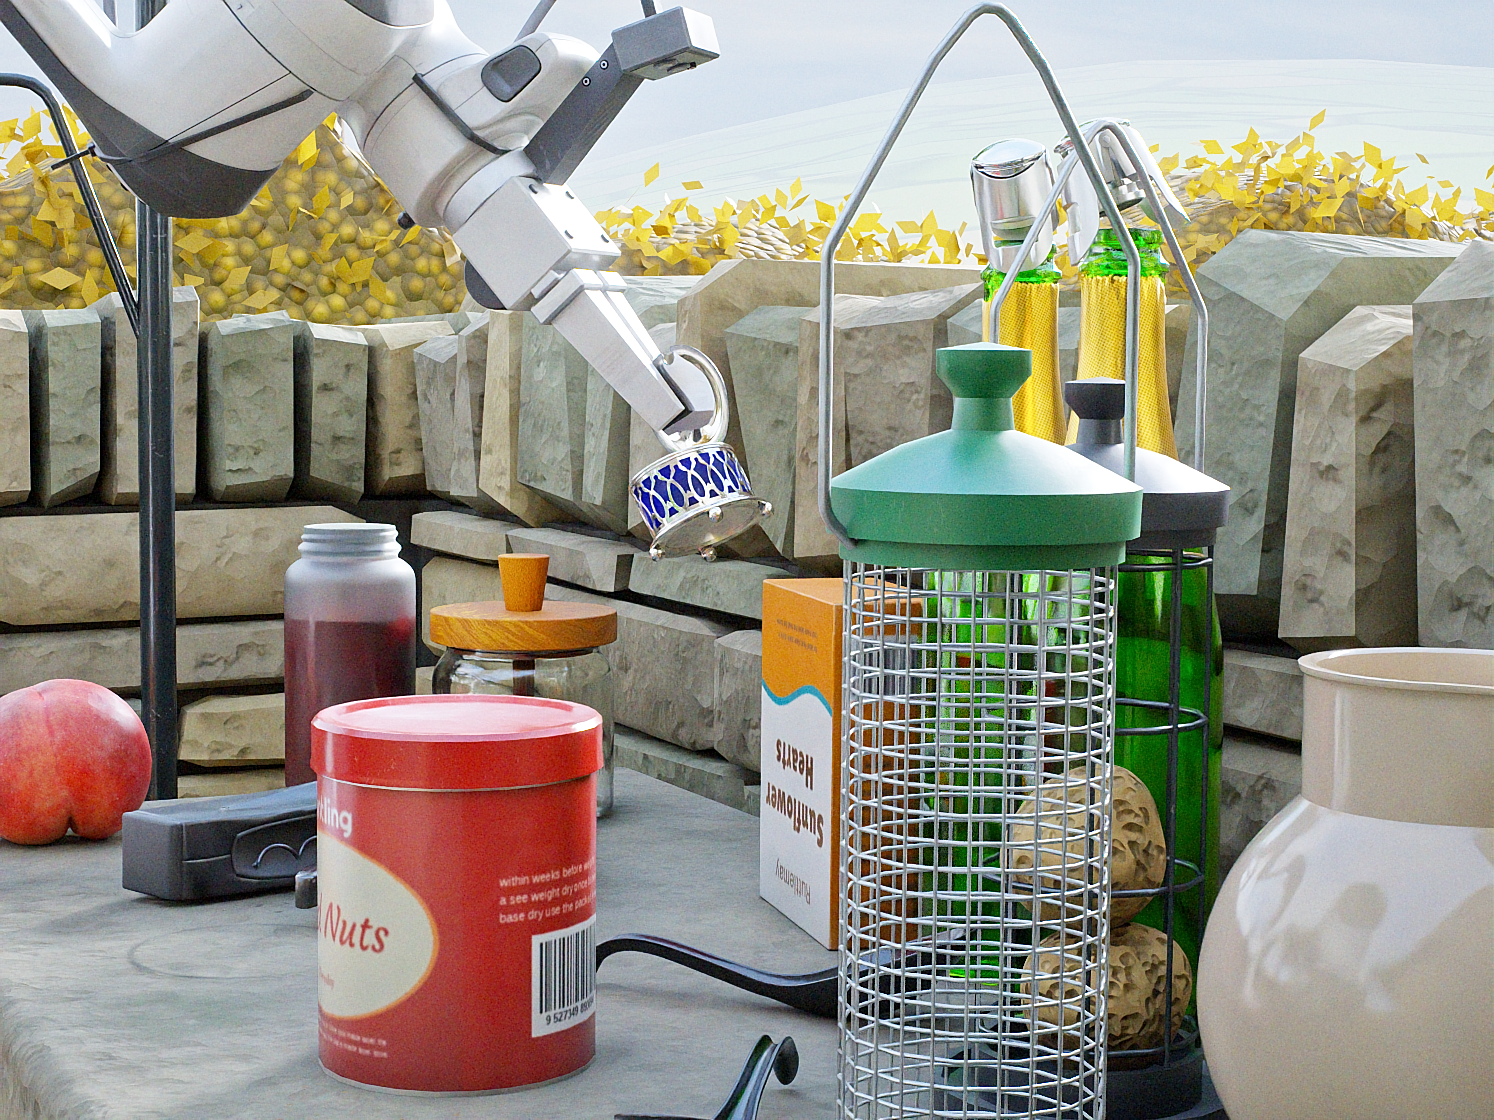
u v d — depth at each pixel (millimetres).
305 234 5580
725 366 1490
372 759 836
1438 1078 642
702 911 1125
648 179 6668
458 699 923
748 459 1477
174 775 1679
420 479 2038
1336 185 6889
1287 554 1003
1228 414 1047
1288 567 1002
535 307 1288
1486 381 906
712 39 1286
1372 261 1040
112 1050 893
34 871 1197
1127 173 891
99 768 1241
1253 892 691
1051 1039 814
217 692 1986
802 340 1383
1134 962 807
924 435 1280
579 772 856
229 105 1229
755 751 1425
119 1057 885
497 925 840
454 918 836
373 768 836
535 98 1291
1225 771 1051
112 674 1926
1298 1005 663
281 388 1959
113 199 5453
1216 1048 696
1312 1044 659
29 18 1211
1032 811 815
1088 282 902
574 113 1290
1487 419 907
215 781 1970
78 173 1629
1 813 1235
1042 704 591
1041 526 581
